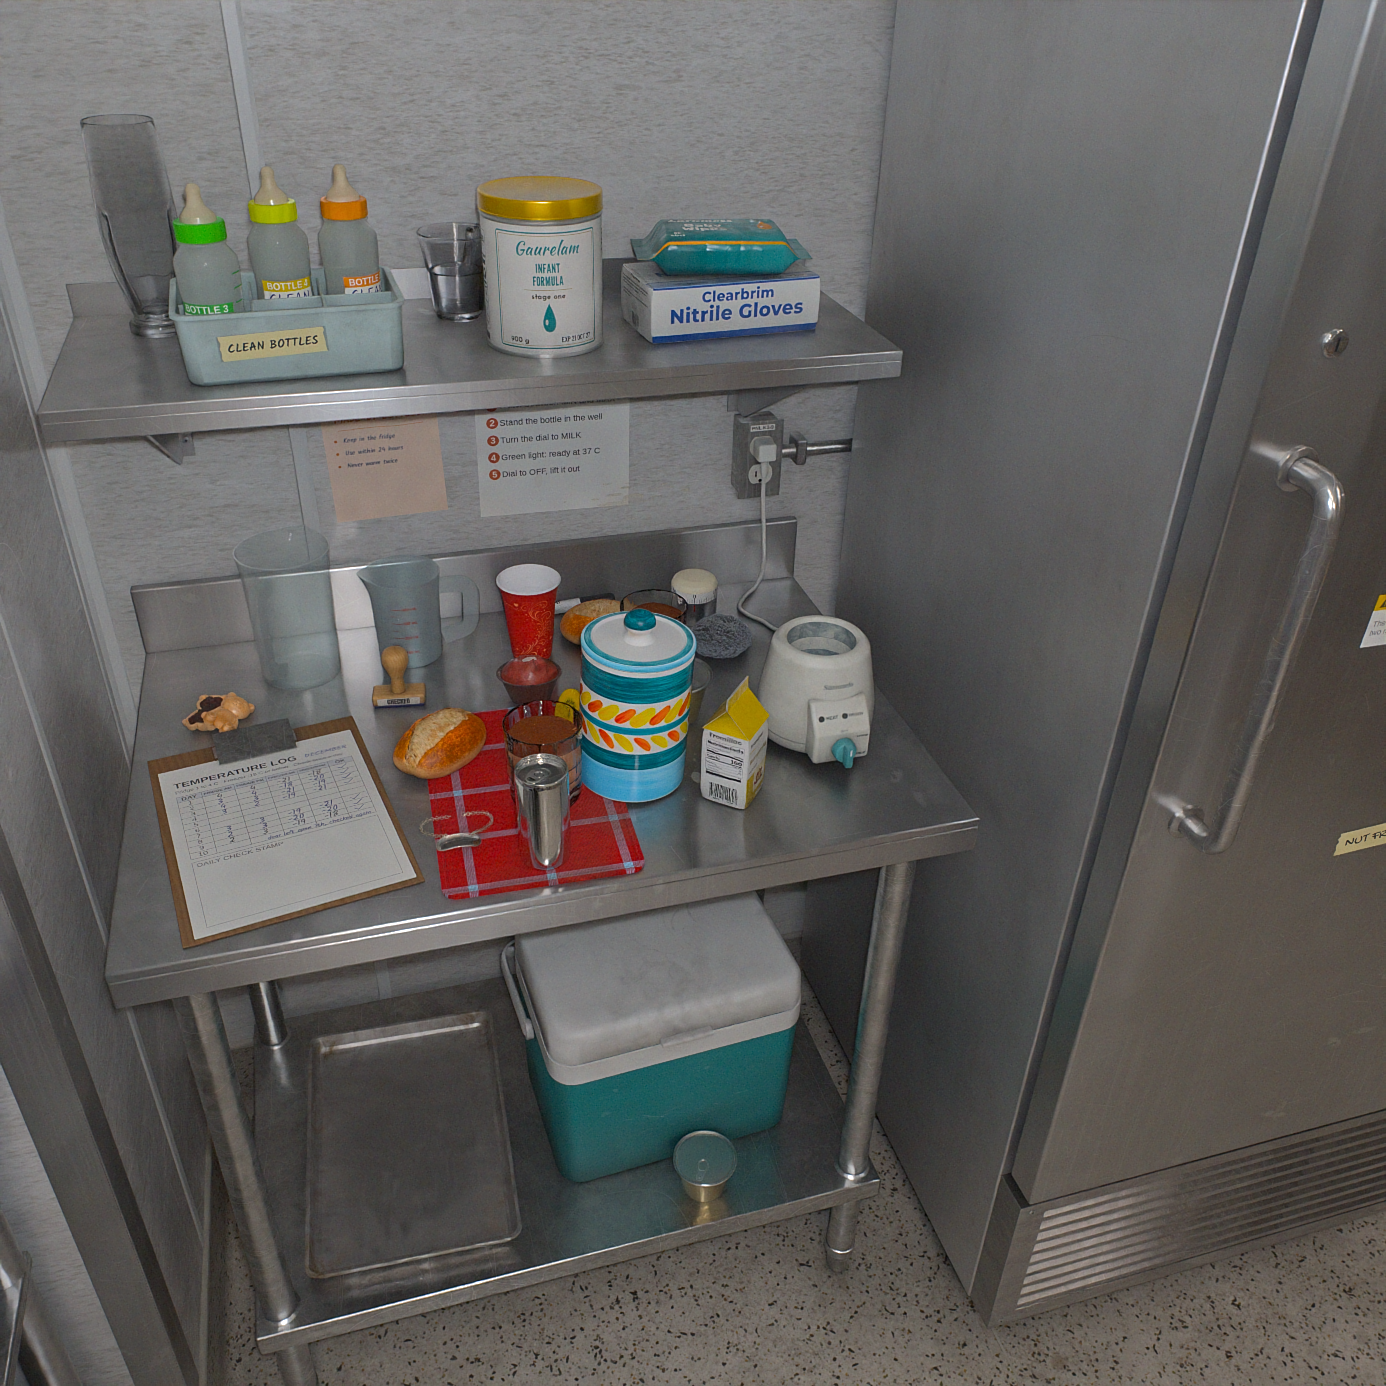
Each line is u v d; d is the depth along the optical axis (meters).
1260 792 1.196
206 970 1.147
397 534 1.613
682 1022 1.587
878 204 1.508
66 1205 1.253
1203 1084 1.459
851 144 1.513
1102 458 1.141
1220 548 1.012
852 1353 1.759
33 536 1.322
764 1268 1.863
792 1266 1.867
